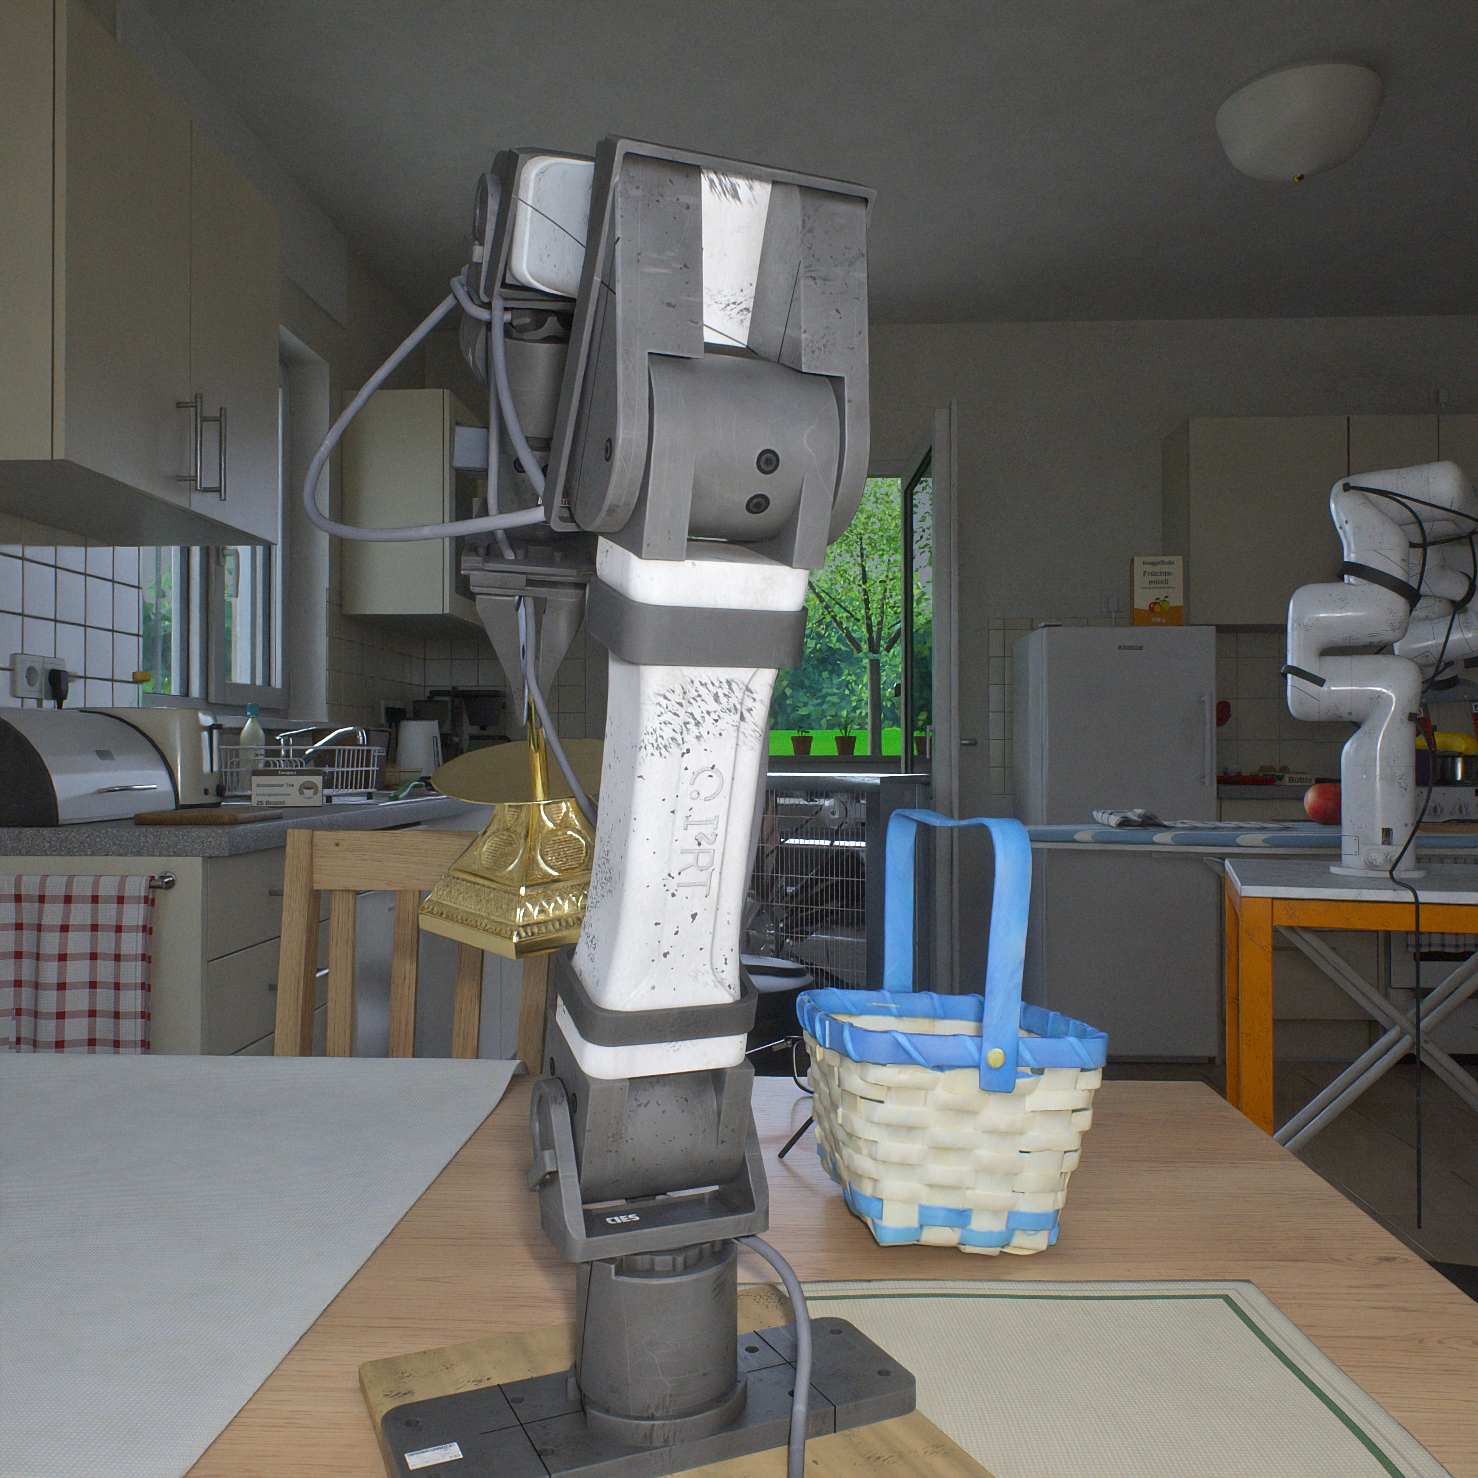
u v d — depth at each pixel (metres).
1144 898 4.084
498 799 0.669
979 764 4.755
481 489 4.355
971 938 4.750
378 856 1.642
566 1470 0.442
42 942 1.766
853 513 0.438
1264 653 4.702
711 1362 0.470
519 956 0.670
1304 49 2.913
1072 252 4.096
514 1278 0.651
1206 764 4.024
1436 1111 3.601
